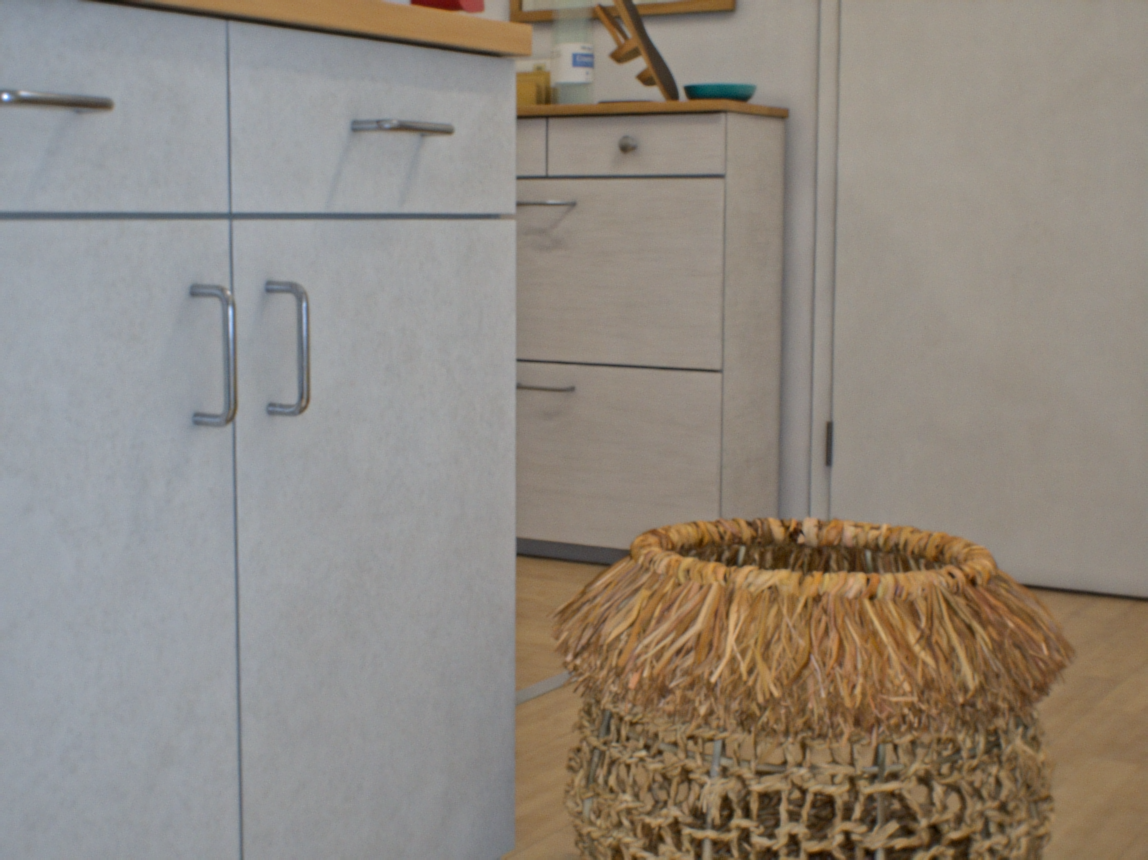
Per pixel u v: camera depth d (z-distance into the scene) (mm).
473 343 1655
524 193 3619
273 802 1450
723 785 1565
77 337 1238
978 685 1552
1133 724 2517
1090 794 2211
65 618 1245
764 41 3640
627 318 3524
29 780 1226
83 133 1231
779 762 2335
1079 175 3312
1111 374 3317
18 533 1204
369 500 1534
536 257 3619
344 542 1509
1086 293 3326
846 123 3535
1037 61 3331
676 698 1566
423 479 1601
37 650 1225
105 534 1272
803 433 3680
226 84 1350
